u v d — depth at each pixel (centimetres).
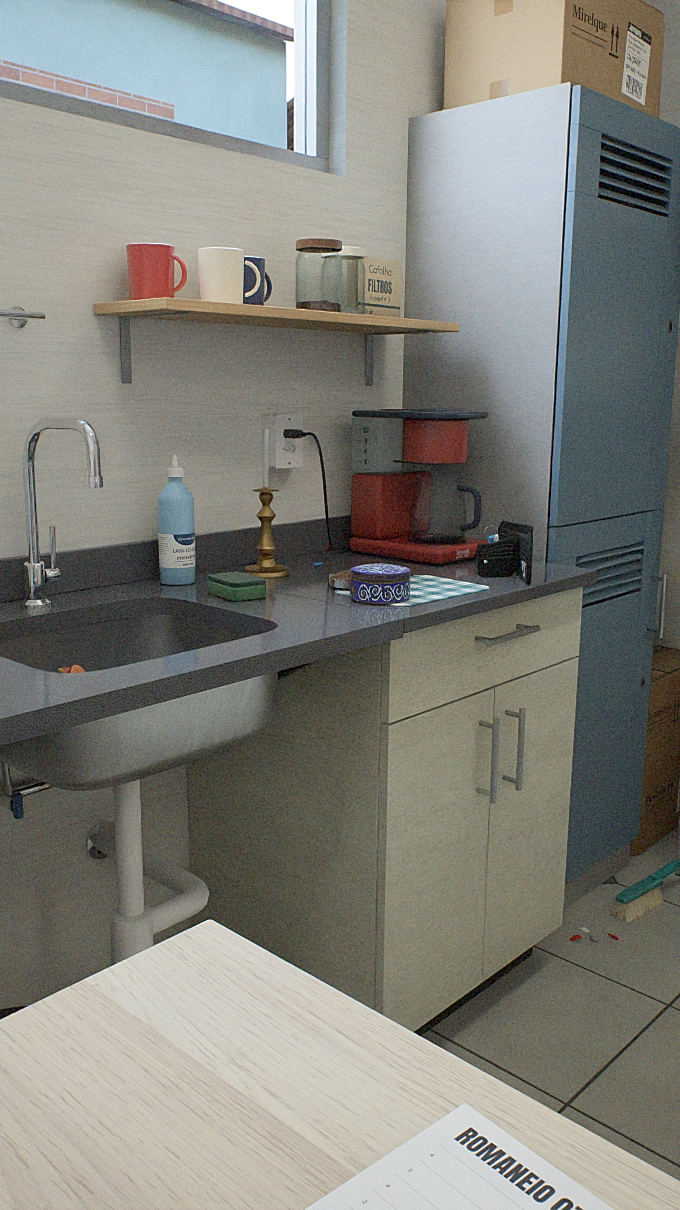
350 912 172.2
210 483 192.3
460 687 172.9
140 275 163.8
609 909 241.6
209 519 193.5
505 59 205.9
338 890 173.4
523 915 201.6
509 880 195.4
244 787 187.1
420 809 169.7
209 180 181.5
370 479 207.3
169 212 176.3
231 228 186.8
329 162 208.4
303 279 202.0
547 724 197.0
